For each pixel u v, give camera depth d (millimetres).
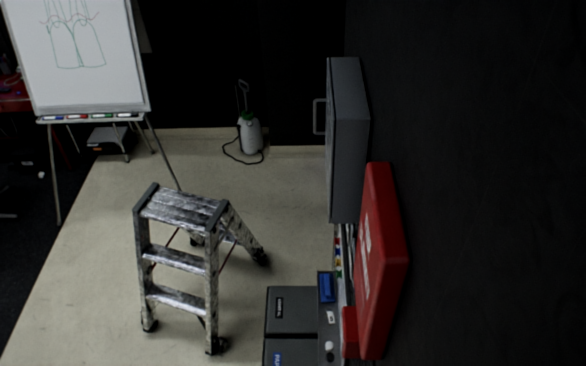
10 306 2527
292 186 3184
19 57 2321
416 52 474
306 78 2944
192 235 2631
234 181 3247
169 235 2896
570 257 191
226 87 3301
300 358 1815
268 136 3612
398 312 585
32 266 2743
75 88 2405
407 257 506
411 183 510
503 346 260
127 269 2707
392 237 527
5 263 2765
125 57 2303
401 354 562
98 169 3412
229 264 2709
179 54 3111
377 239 533
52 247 2853
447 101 371
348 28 1248
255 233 2881
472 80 312
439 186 399
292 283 2592
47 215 3070
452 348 358
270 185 3201
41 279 2667
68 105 2462
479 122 301
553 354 203
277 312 1976
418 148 475
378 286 543
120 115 2446
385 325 613
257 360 2256
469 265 322
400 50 556
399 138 575
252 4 2840
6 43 3046
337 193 941
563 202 197
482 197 297
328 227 2892
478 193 304
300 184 3196
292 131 3267
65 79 2378
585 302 179
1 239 2918
